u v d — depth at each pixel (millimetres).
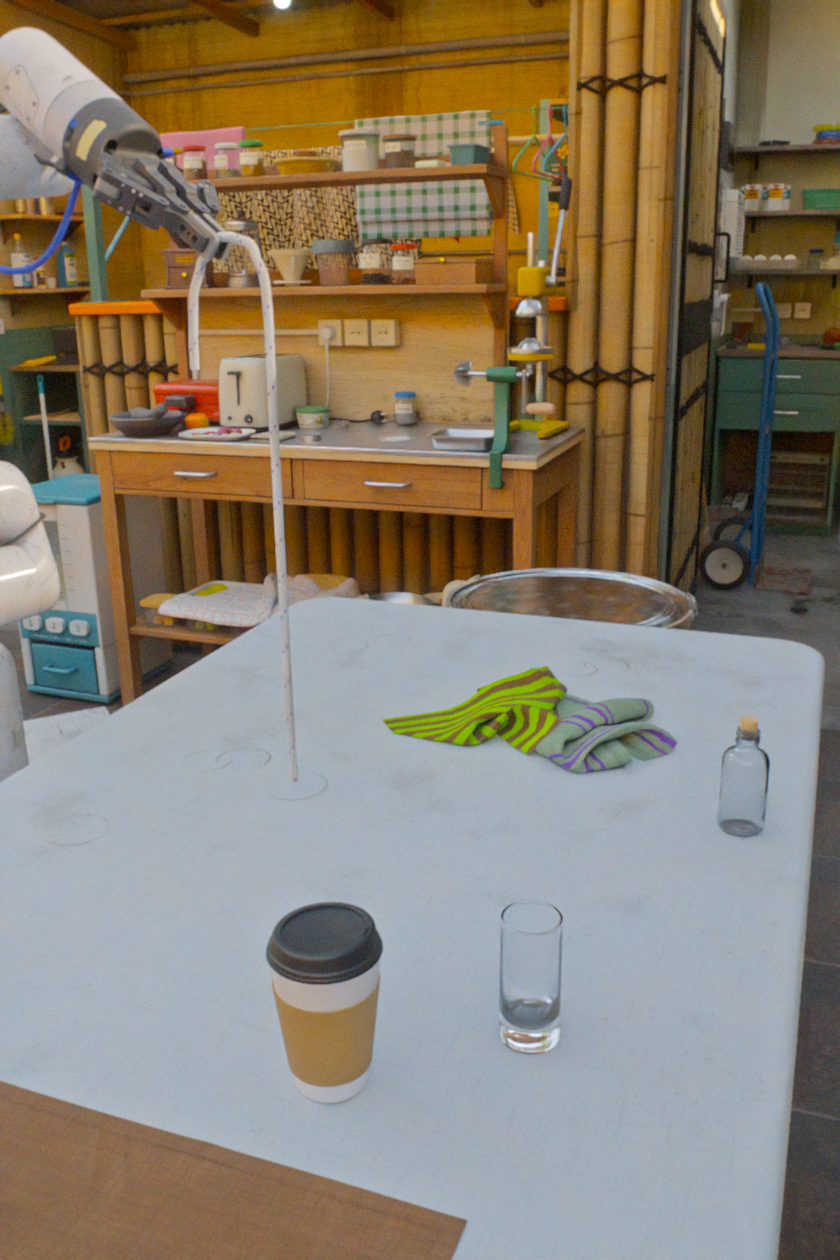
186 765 1071
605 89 2655
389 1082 643
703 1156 582
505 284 2811
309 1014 595
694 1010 701
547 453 2530
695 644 1389
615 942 775
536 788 1011
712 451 5227
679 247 2842
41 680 3253
